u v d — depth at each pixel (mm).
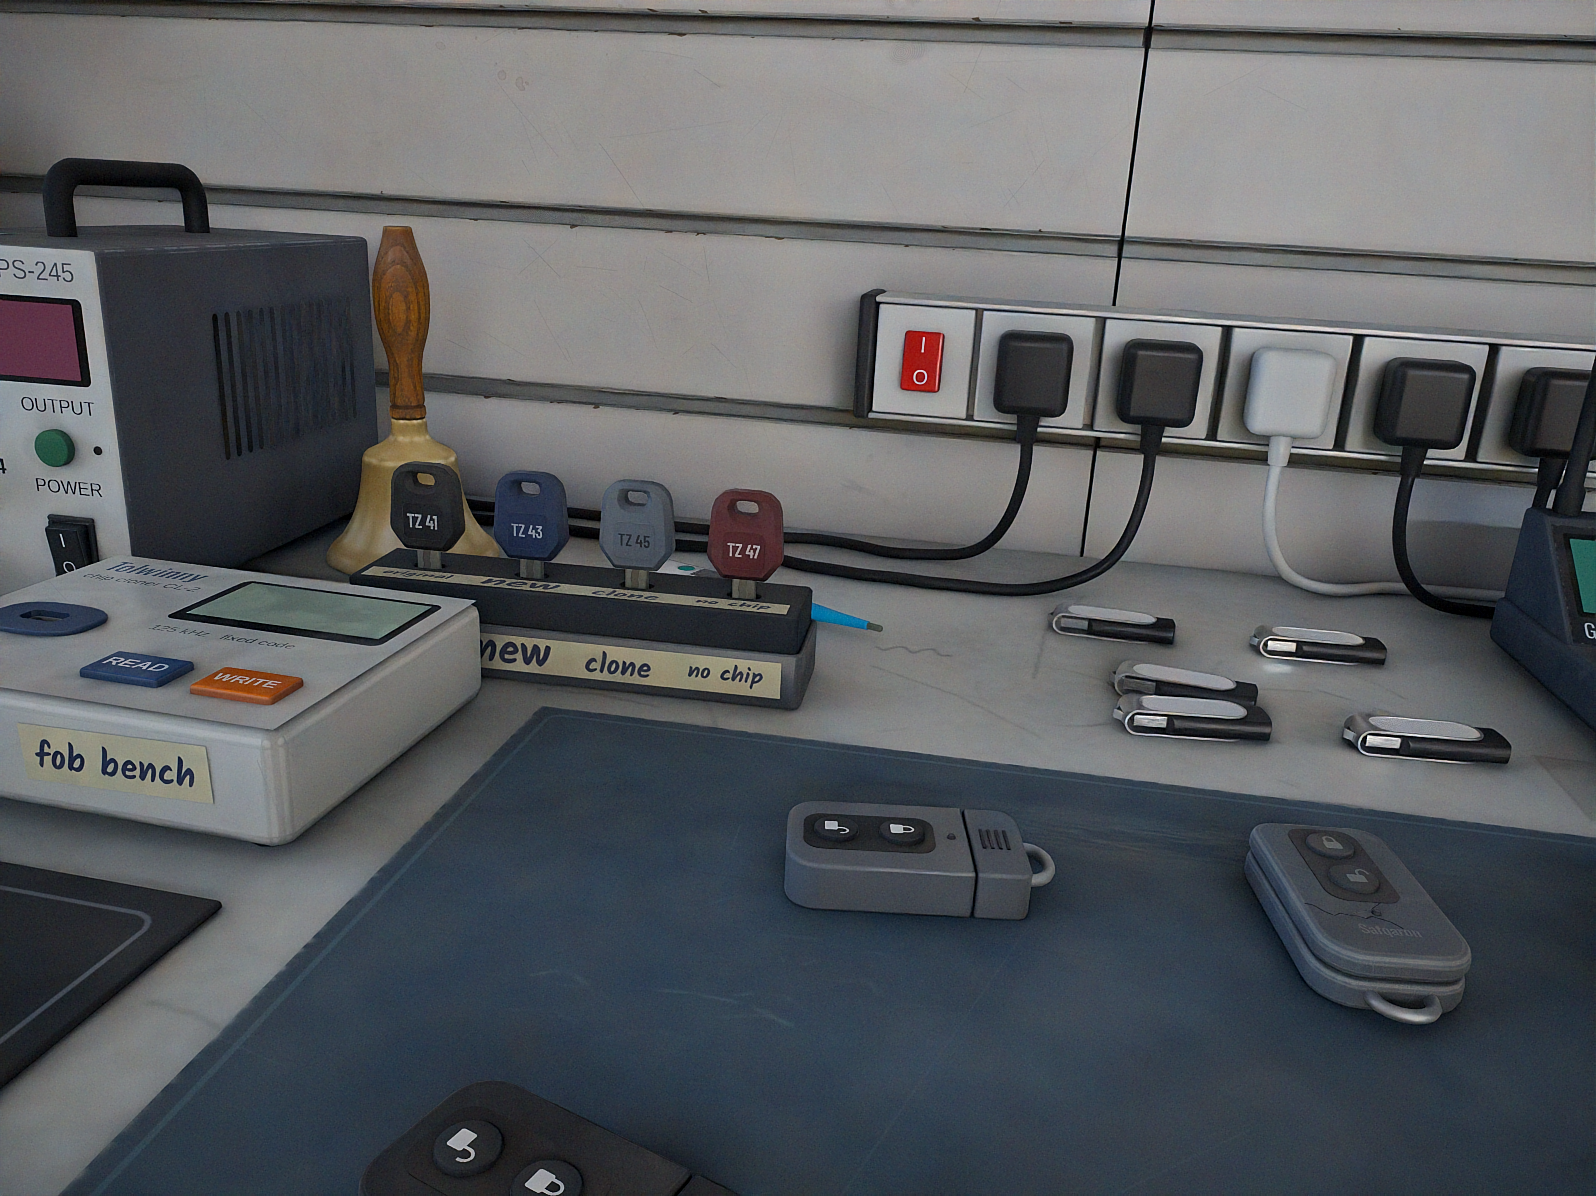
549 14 651
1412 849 366
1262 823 377
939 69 613
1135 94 600
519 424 713
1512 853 367
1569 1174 242
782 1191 228
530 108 658
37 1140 233
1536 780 423
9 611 386
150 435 480
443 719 408
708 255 663
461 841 342
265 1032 262
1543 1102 262
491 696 445
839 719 442
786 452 687
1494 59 571
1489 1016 290
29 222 735
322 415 605
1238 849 361
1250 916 326
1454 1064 273
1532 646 509
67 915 298
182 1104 241
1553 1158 246
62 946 286
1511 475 628
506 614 454
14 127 718
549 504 455
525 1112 225
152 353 476
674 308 675
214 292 511
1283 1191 234
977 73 610
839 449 681
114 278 452
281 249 556
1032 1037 274
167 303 482
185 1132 234
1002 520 616
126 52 692
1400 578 644
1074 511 666
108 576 429
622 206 664
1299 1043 277
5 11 700
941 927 314
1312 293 611
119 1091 247
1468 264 603
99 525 474
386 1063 255
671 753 403
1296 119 589
